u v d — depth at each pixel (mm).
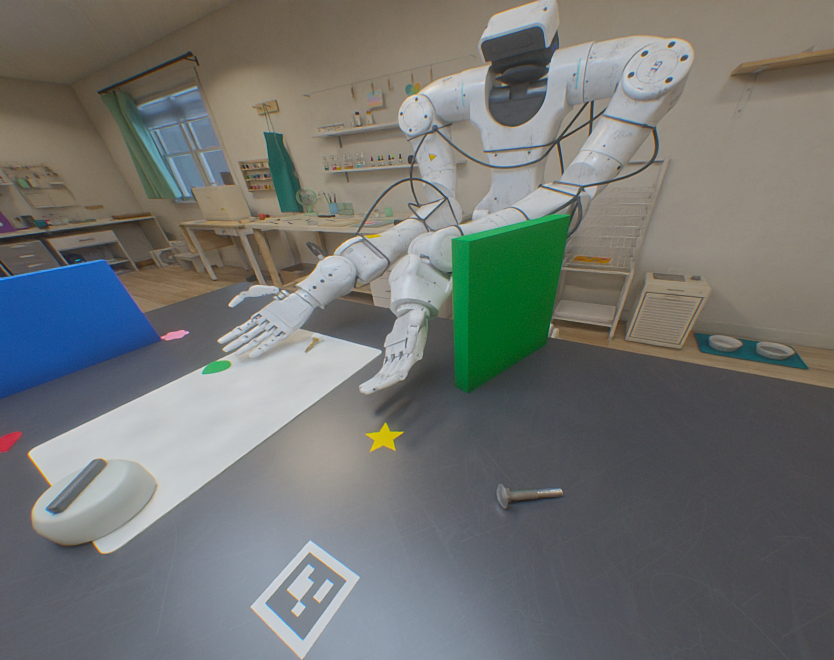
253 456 392
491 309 420
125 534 311
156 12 2302
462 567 269
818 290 1596
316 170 2686
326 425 433
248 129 2797
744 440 368
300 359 589
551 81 588
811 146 1358
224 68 2569
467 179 2126
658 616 233
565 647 221
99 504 300
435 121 735
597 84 567
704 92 1419
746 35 1283
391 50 1923
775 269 1630
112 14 2288
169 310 871
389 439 402
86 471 319
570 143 1752
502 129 677
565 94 591
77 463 396
